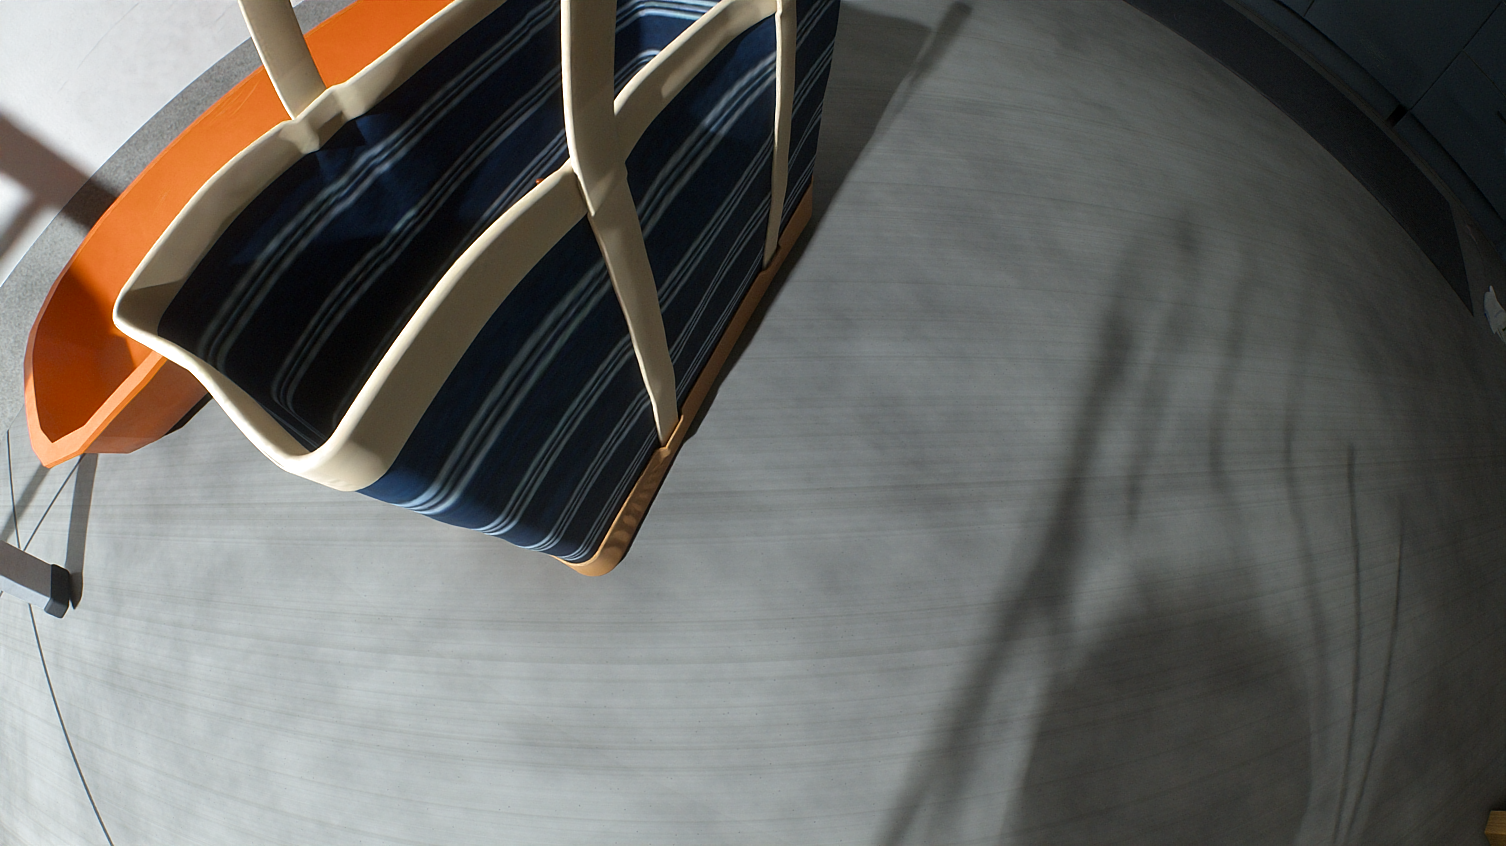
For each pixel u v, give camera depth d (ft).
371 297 1.014
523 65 1.065
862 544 1.402
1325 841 1.016
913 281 1.670
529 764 1.226
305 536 1.412
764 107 0.967
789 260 1.695
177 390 1.357
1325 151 2.198
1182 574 1.351
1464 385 1.611
